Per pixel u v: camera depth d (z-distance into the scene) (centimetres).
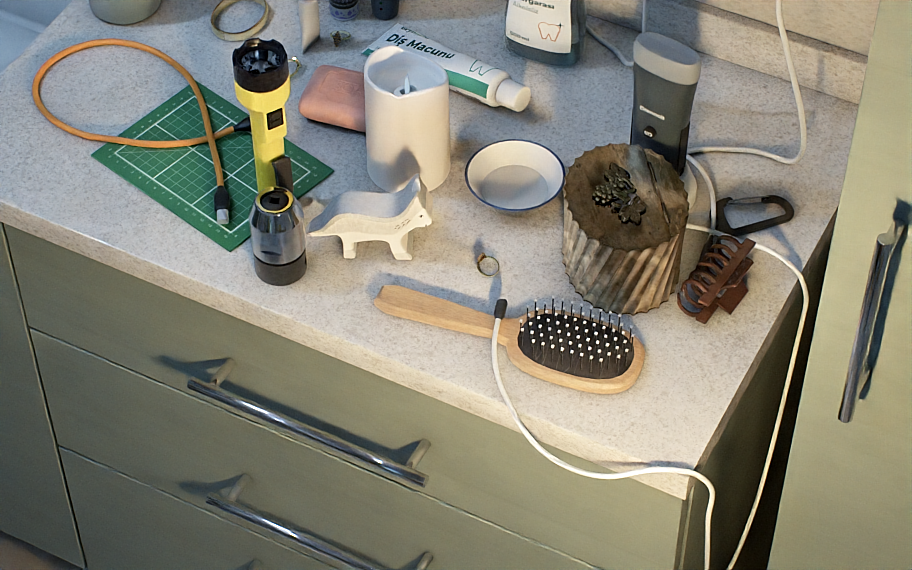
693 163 187.1
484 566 191.5
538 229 183.1
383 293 176.6
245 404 183.8
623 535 177.2
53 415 211.2
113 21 200.5
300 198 185.7
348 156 189.2
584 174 175.8
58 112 193.0
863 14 187.8
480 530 187.5
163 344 191.4
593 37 199.9
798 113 192.8
